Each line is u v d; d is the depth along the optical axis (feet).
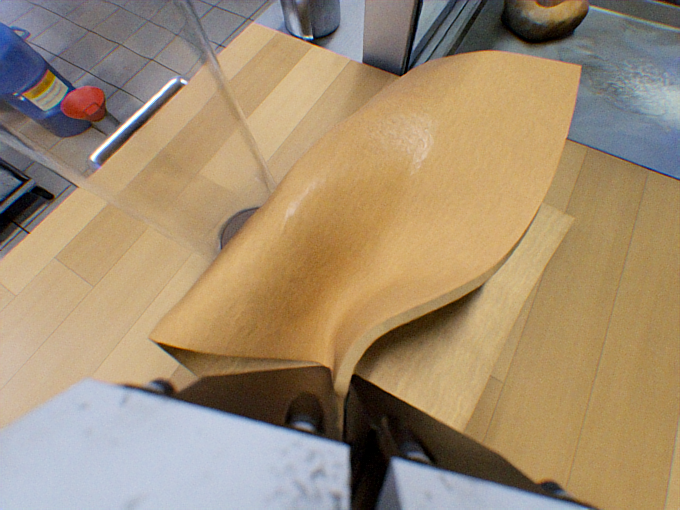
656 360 0.482
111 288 0.567
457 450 0.178
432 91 0.446
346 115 0.710
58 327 0.542
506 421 0.458
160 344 0.294
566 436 0.448
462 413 0.415
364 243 0.397
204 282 0.288
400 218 0.402
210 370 0.364
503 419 0.460
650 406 0.458
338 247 0.382
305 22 0.876
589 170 0.625
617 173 0.619
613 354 0.488
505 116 0.412
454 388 0.427
